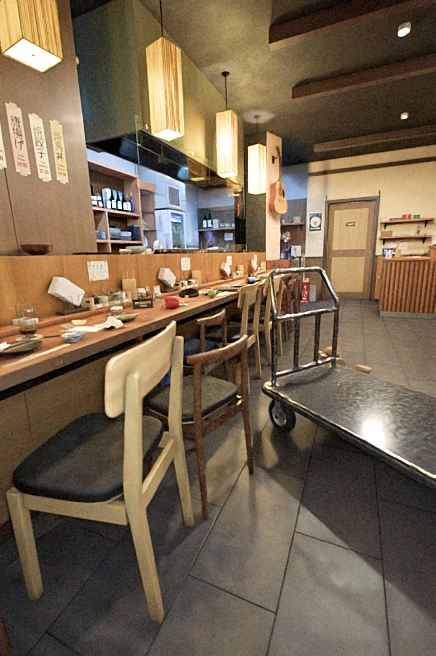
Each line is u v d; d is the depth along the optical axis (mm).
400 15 2481
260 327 2869
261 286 3177
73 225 1844
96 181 4710
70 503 853
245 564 1055
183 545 1131
